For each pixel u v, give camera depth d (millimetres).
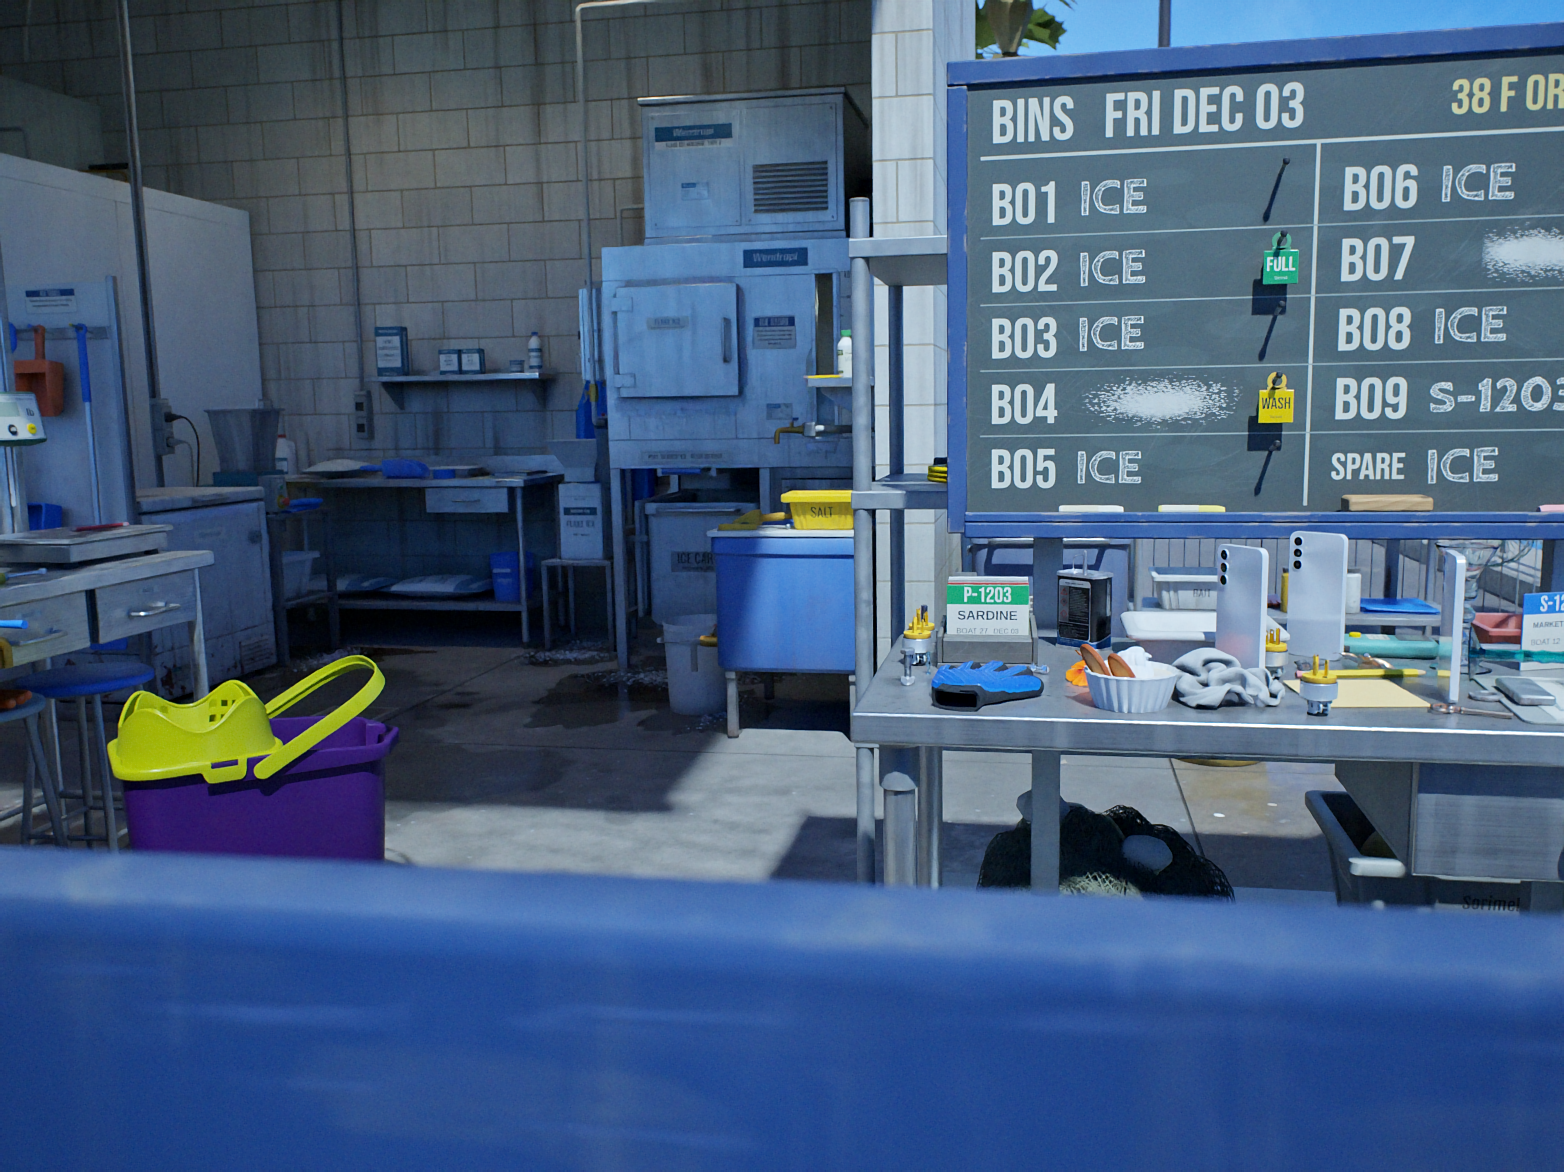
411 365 7073
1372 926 304
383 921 326
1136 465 1850
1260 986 291
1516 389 1743
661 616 6039
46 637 2688
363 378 7115
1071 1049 299
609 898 329
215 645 5633
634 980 315
